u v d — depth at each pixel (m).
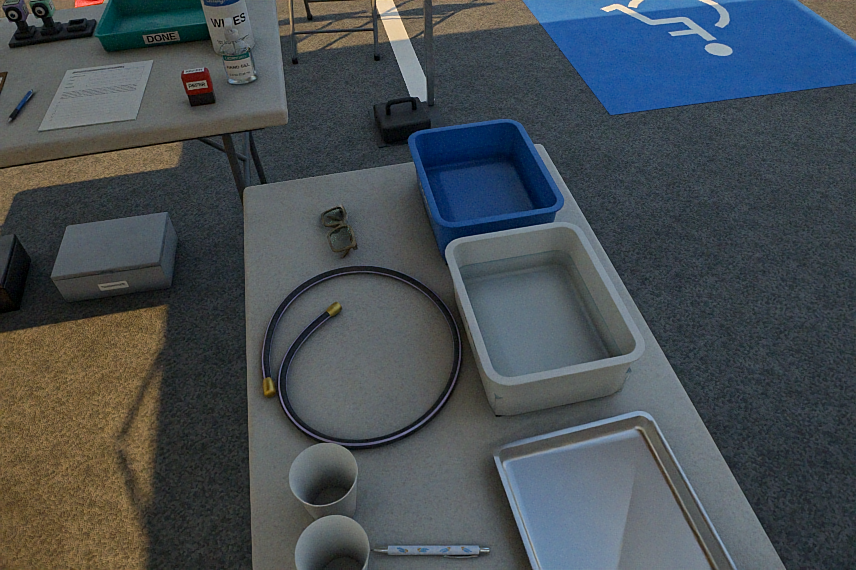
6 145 1.361
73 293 2.026
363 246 1.110
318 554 0.713
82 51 1.654
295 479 0.735
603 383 0.852
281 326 0.991
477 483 0.806
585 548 0.745
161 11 1.802
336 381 0.918
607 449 0.832
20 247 2.129
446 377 0.918
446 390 0.887
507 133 1.199
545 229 0.981
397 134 2.584
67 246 2.058
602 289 0.907
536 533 0.759
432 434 0.855
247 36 1.594
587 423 0.832
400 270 1.067
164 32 1.631
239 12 1.542
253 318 1.003
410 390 0.904
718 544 0.719
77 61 1.616
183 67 1.572
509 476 0.810
